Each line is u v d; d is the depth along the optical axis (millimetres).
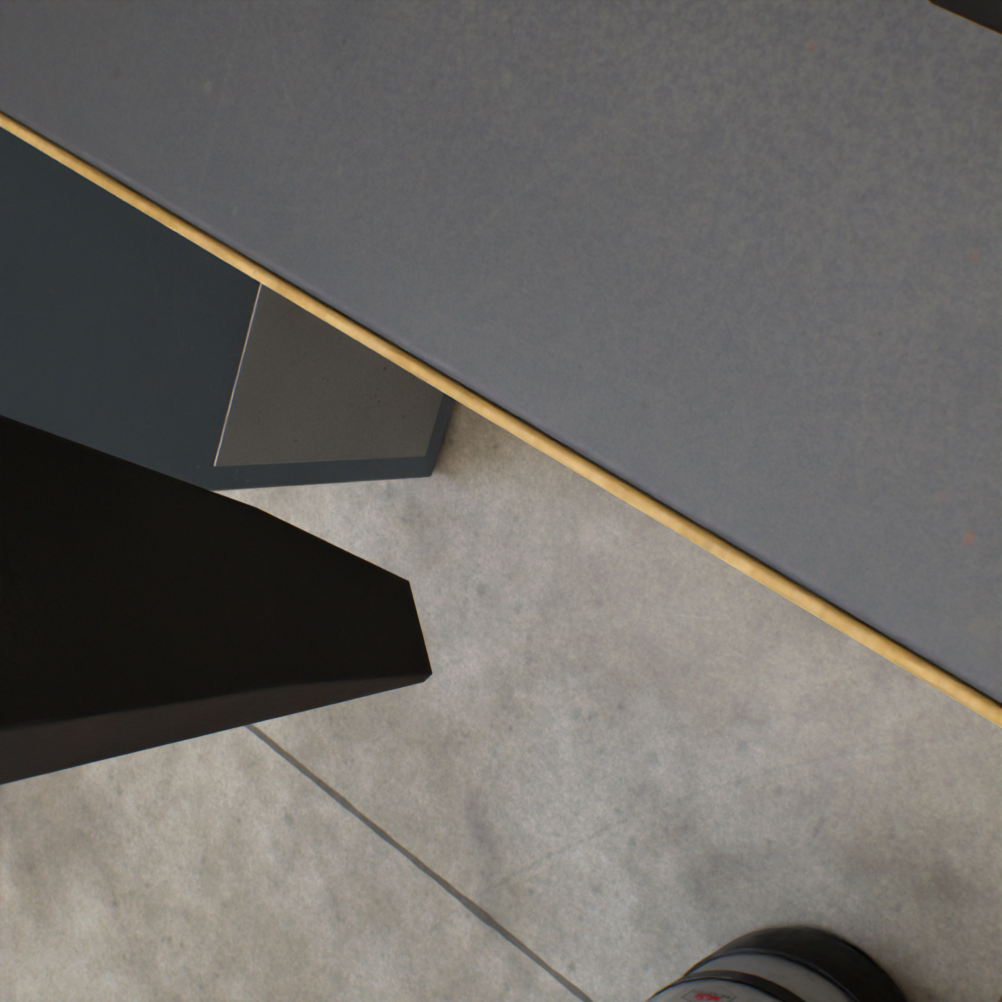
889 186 241
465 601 1235
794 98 249
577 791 1184
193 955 1431
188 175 327
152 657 121
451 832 1255
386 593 139
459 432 1231
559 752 1192
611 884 1171
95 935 1508
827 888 1072
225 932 1406
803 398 251
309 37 306
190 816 1425
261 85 314
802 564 253
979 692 239
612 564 1157
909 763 1034
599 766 1172
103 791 1491
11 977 1584
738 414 258
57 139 350
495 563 1217
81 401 911
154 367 947
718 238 258
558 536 1183
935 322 238
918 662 243
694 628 1121
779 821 1090
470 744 1240
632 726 1154
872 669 1046
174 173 329
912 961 1040
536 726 1203
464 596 1236
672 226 263
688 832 1132
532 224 279
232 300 979
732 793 1110
